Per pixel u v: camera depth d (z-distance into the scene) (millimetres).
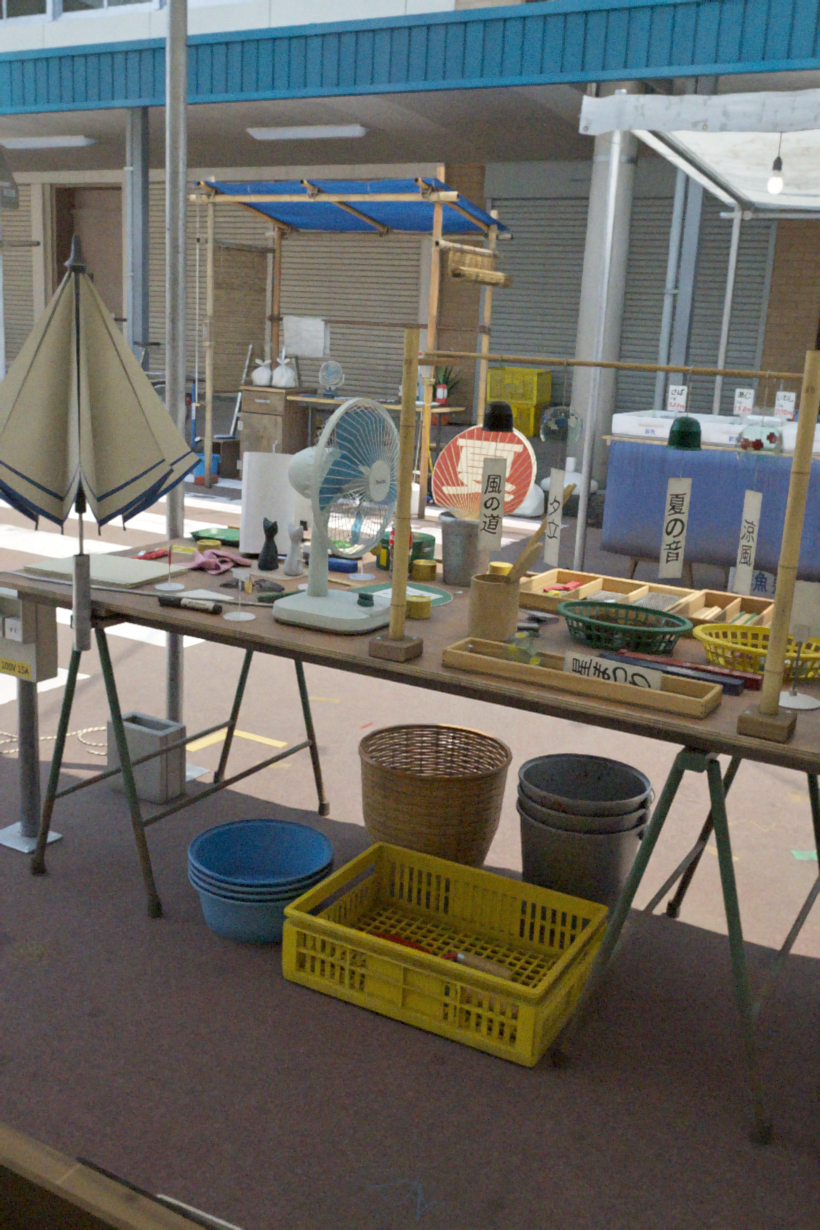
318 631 2091
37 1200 423
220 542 2683
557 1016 2087
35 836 2738
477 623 2063
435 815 2488
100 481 2104
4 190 10729
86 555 2210
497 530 1990
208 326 8211
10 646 2623
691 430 1767
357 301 12354
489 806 2539
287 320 8785
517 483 2515
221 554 2553
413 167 11631
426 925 2410
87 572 2196
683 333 8013
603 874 2389
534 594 2335
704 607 2425
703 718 1711
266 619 2155
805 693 1874
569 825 2357
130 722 3060
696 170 6116
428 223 8073
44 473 2058
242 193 7965
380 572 2622
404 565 1916
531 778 2544
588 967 2217
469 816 2510
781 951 2030
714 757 1781
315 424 8826
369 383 12466
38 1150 435
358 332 12417
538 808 2380
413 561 2583
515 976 2237
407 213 7857
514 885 2330
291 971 2189
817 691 1889
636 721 1726
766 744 1635
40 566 2448
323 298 12562
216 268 8328
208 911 2349
